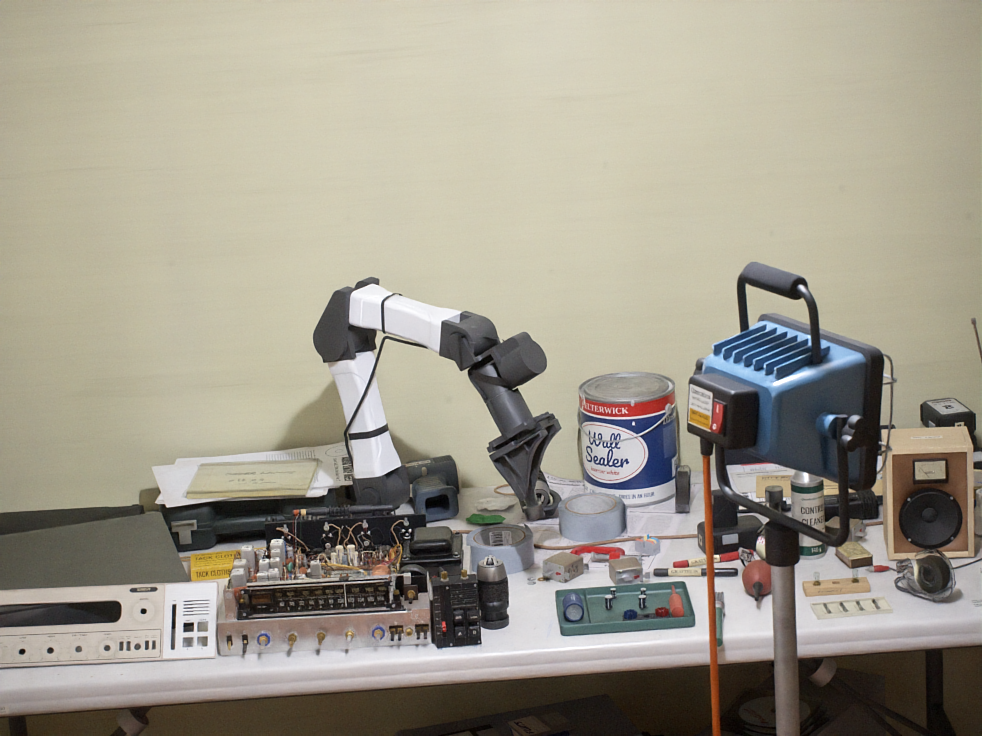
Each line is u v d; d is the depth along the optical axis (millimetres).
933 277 4544
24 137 4430
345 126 4441
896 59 4436
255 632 3921
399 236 4496
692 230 4508
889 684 4755
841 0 4405
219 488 4361
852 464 2606
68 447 4585
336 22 4391
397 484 4227
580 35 4409
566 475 4626
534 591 4102
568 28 4405
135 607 3969
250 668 3881
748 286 4539
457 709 4744
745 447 2599
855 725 4440
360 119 4438
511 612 4024
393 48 4406
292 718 4740
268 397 4570
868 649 3892
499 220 4494
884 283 4545
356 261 4507
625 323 4551
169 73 4407
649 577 4097
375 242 4498
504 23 4400
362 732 4751
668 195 4490
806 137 4469
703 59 4426
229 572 4244
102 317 4521
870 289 4547
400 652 3901
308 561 4083
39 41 4385
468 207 4486
